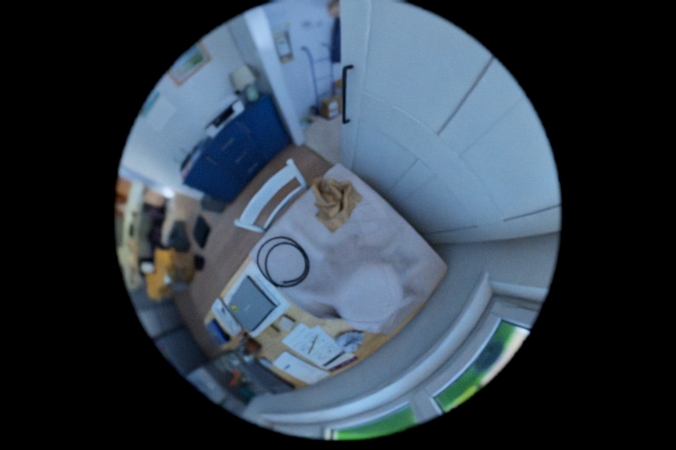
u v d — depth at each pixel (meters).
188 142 0.593
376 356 0.389
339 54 0.835
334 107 1.511
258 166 1.378
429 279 0.472
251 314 0.431
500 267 0.209
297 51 0.635
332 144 1.528
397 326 0.426
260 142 1.151
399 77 0.208
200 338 0.820
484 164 0.202
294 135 1.339
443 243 0.719
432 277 0.473
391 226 0.535
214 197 1.065
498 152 0.137
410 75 0.181
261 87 0.748
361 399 0.152
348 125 0.560
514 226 0.166
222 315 0.432
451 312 0.305
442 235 0.623
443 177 0.380
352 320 0.361
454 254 0.545
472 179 0.269
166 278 0.630
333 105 1.463
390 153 0.533
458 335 0.203
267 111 0.910
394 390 0.156
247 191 1.424
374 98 0.331
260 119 0.926
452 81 0.114
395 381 0.179
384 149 0.541
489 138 0.141
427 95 0.202
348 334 0.426
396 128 0.386
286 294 0.475
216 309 0.427
